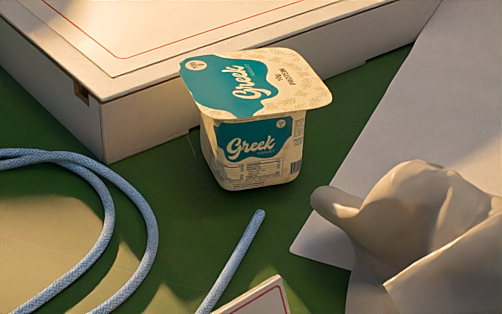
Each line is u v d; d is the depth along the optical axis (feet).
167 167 1.524
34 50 1.613
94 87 1.478
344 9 1.725
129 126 1.512
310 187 1.486
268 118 1.381
